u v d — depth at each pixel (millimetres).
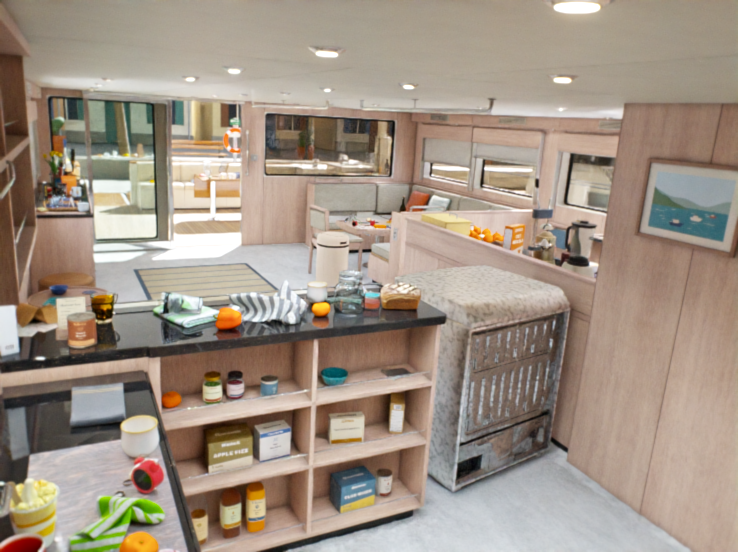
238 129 15467
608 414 2991
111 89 5939
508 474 3128
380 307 2524
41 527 1134
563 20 819
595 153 5780
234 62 1836
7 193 1043
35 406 1697
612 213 2894
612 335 2939
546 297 3032
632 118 2759
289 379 2477
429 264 4524
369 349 2615
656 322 2709
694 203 2500
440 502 2862
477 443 2937
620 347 2899
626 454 2905
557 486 3048
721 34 854
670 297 2637
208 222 9675
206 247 7891
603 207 8458
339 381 2407
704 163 2458
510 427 3084
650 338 2743
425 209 8470
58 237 4974
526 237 6643
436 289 2956
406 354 2712
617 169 2852
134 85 4400
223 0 822
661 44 978
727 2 655
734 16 726
